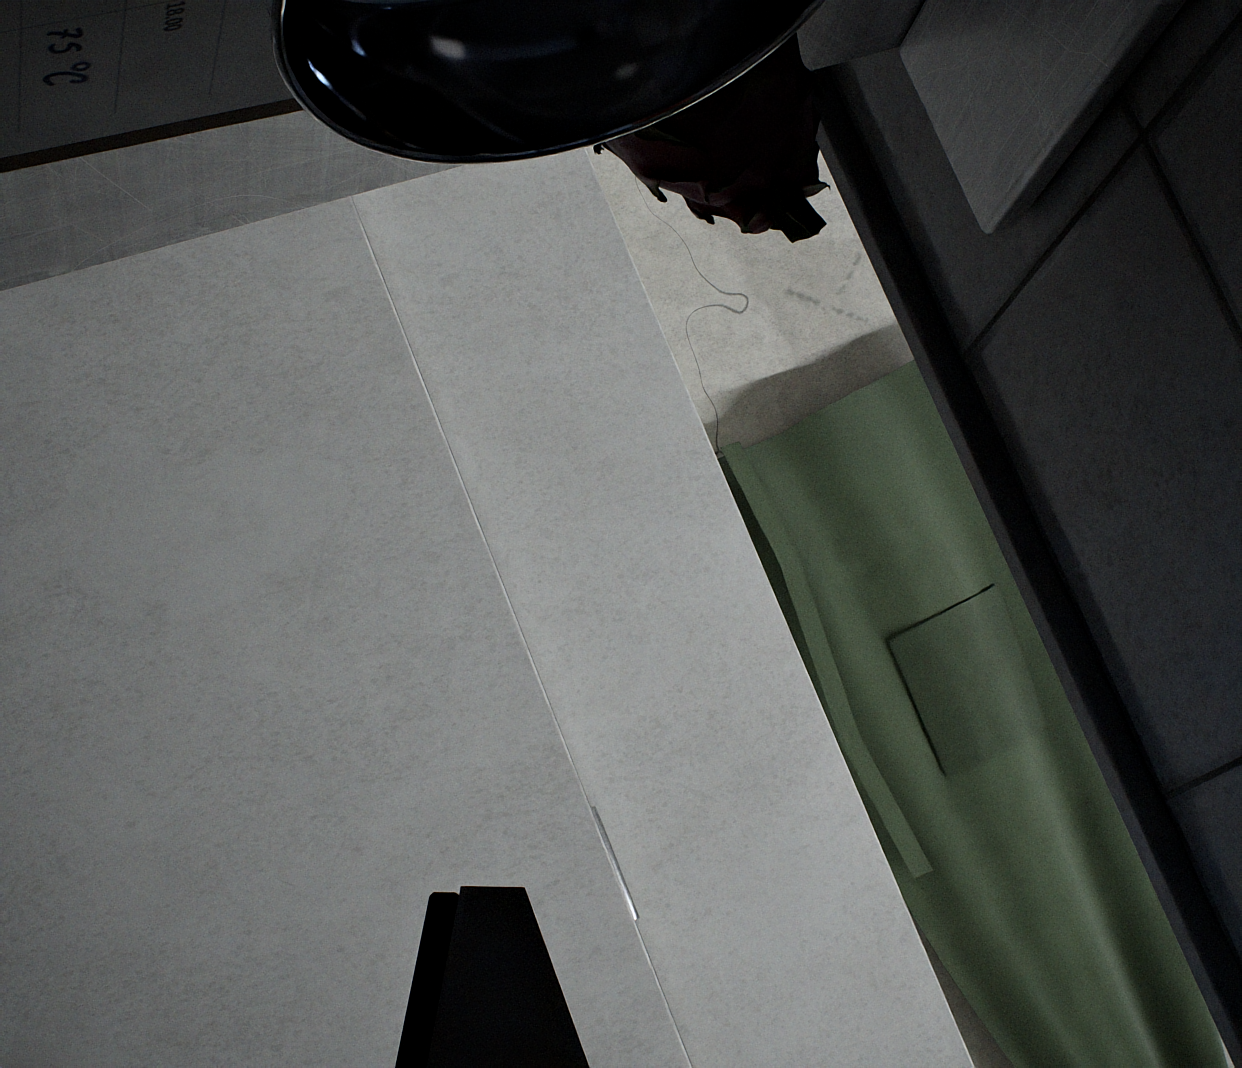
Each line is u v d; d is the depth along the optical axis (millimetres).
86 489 1825
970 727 2074
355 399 1883
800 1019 1820
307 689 1800
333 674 1807
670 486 1949
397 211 1989
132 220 750
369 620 1825
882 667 2096
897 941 1854
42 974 1702
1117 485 835
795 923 1845
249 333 1887
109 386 1855
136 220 751
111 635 1790
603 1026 1752
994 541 2155
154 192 737
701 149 662
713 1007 1812
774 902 1847
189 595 1810
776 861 1858
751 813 1868
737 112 662
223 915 1735
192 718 1779
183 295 1889
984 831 2056
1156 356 779
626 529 1929
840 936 1847
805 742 1895
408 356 1902
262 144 733
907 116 904
